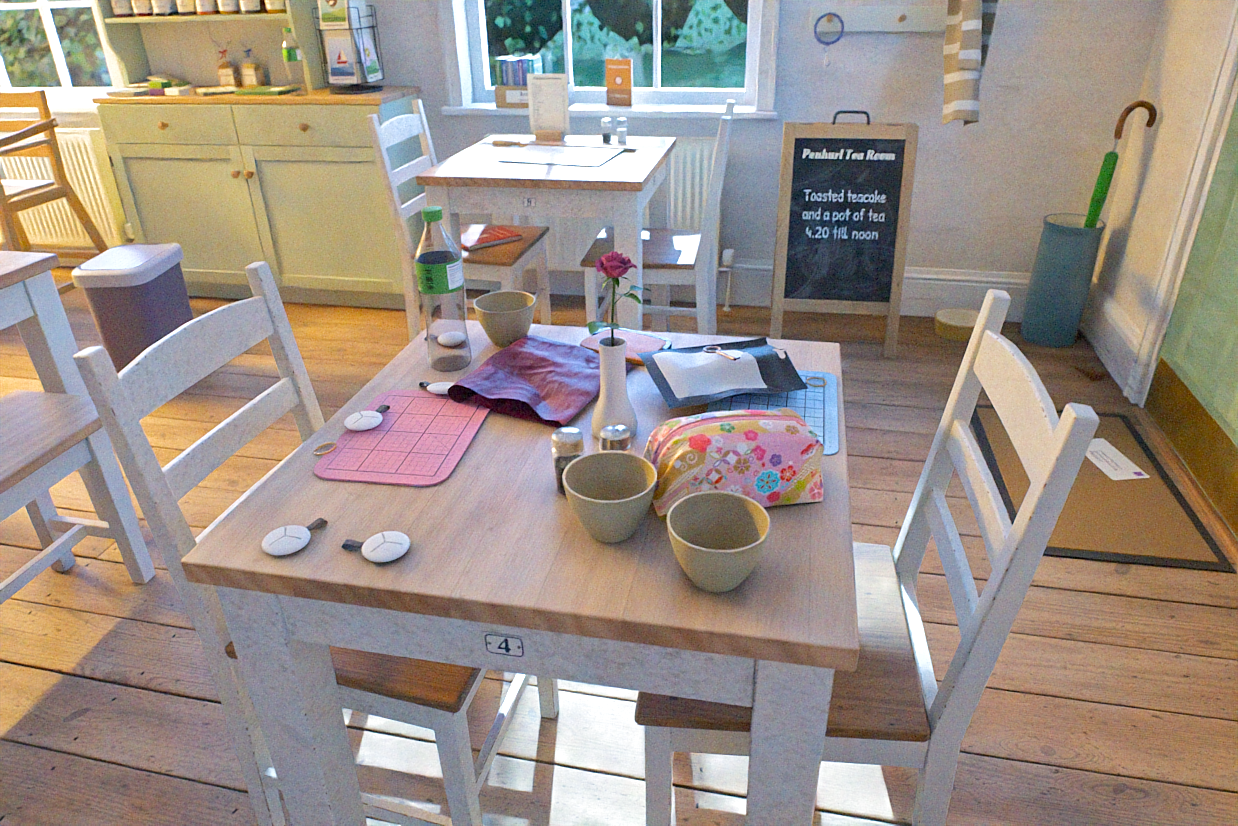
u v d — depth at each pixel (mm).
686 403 1114
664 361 1189
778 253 3027
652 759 1100
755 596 809
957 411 1181
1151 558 2003
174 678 1730
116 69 3675
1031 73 2942
